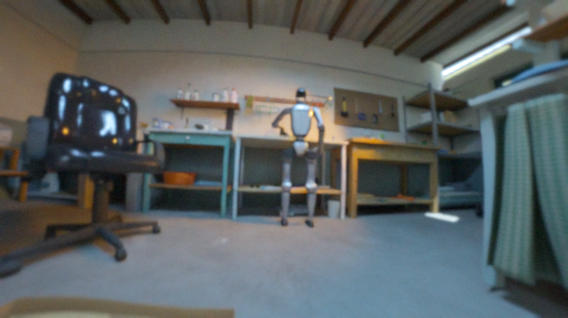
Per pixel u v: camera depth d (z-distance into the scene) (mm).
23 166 1429
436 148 1751
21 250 477
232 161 1972
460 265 645
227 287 560
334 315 440
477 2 1509
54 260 545
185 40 2082
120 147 1005
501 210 463
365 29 2202
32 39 1436
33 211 1055
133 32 1998
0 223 819
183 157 1970
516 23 1683
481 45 2018
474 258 692
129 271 571
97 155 607
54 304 348
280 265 735
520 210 414
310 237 1099
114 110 1009
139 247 779
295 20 2021
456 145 2434
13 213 981
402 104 2429
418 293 502
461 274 578
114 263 603
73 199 1585
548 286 502
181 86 2031
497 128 523
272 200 2063
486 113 558
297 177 2125
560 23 576
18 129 1384
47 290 409
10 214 960
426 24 1856
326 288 571
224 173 1514
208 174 1992
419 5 1644
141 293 468
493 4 1501
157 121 1494
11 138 1343
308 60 2278
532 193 445
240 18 2171
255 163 2073
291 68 2235
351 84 2334
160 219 1288
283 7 1930
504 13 1491
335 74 2314
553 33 612
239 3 1923
